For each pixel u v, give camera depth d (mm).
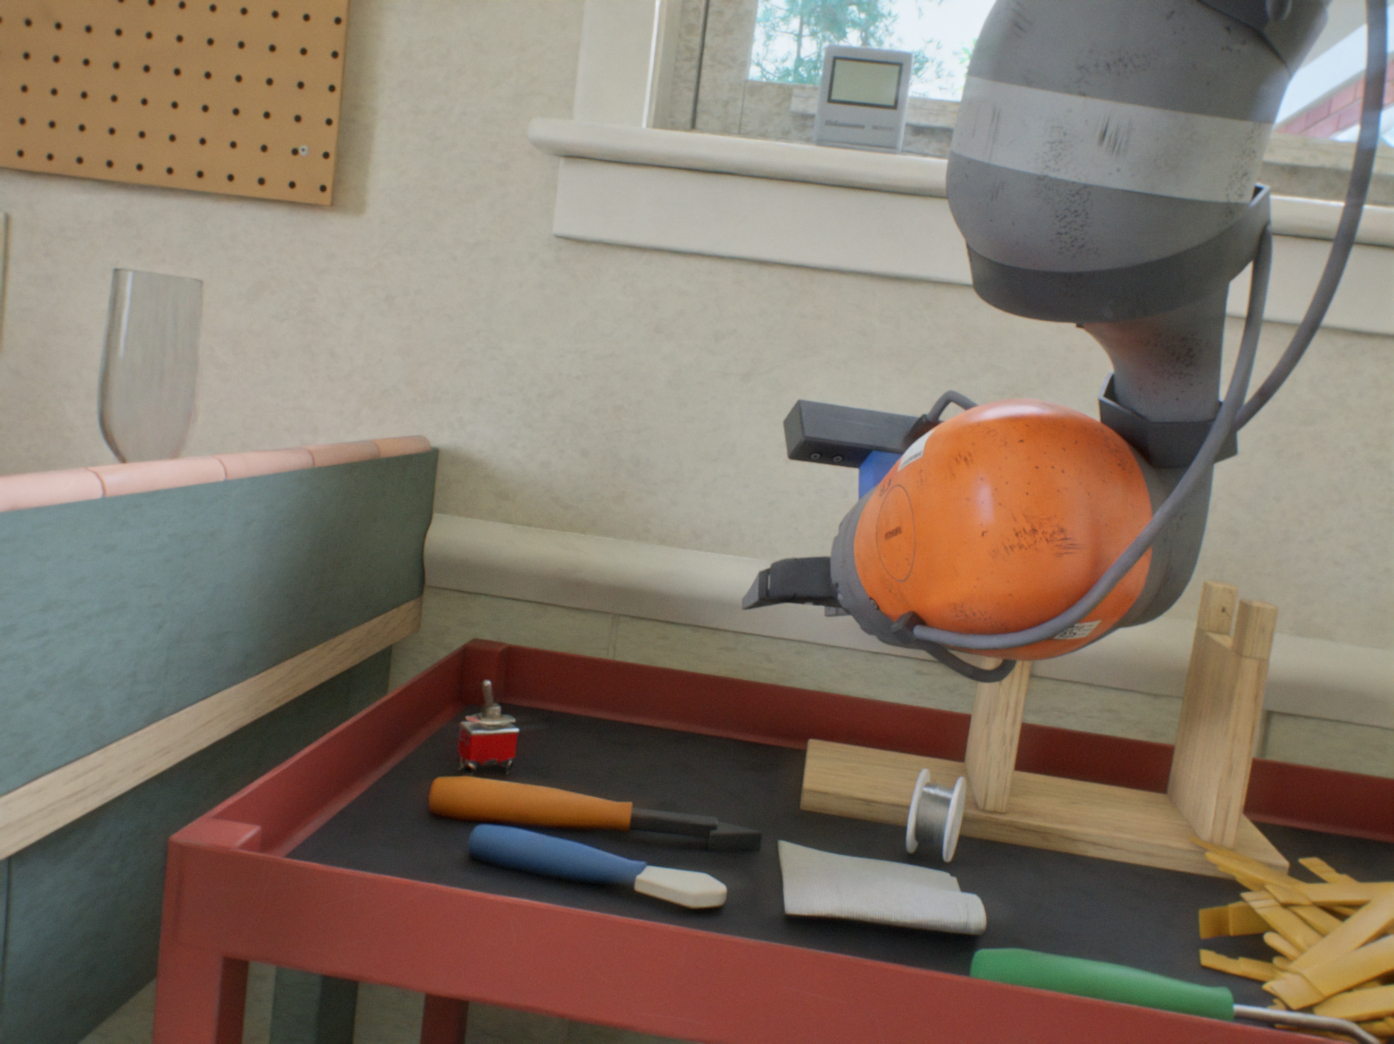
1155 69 500
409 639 1030
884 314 962
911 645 703
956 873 723
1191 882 756
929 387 963
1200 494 624
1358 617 943
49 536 522
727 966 506
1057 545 557
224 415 1033
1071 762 916
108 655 579
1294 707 946
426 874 631
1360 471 932
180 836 533
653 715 950
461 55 980
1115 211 520
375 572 908
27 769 530
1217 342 585
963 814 787
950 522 578
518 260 991
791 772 872
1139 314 543
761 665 997
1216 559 951
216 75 981
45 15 993
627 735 910
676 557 992
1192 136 509
